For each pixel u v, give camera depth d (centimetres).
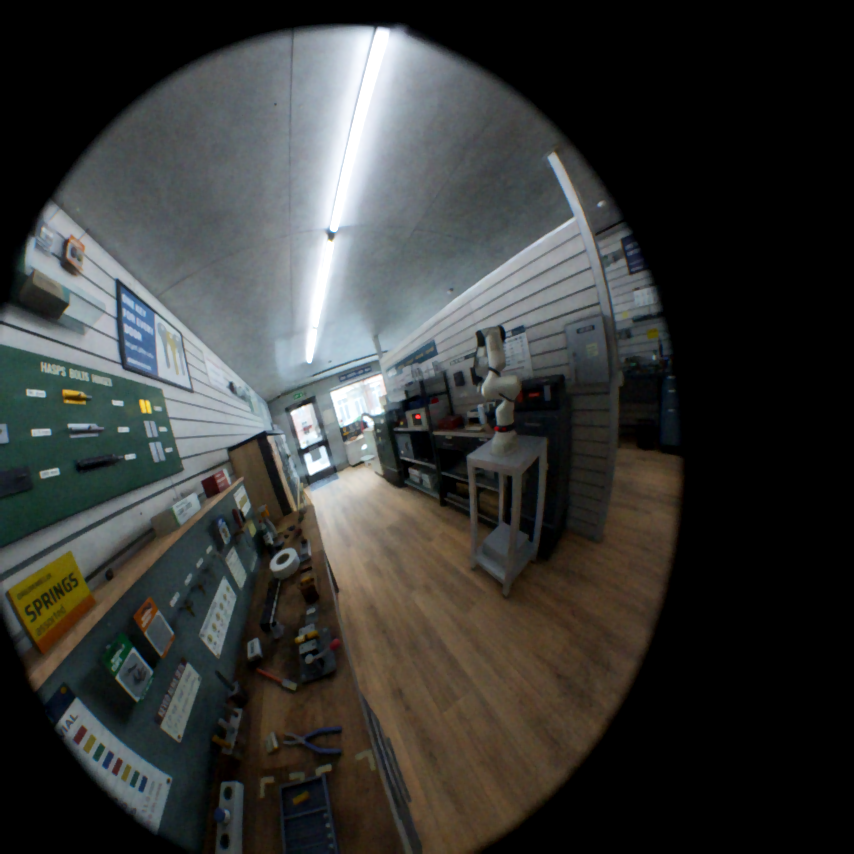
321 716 27.2
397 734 52.6
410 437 245.0
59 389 17.8
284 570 78.1
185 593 37.6
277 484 153.4
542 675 36.3
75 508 20.4
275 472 152.0
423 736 47.1
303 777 16.0
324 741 22.1
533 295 70.4
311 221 74.6
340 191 58.1
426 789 26.6
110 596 16.8
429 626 99.9
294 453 526.2
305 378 433.8
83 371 25.6
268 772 16.8
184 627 32.1
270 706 30.6
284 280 115.4
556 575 67.5
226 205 47.4
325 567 77.7
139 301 52.6
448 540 160.0
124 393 43.5
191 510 56.5
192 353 110.6
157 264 51.3
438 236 100.1
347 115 25.6
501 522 117.8
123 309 42.4
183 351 96.1
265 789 13.7
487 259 127.4
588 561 53.7
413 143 35.6
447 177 50.4
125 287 41.8
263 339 185.7
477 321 126.8
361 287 158.9
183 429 84.7
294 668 39.9
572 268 37.6
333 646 36.1
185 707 20.1
